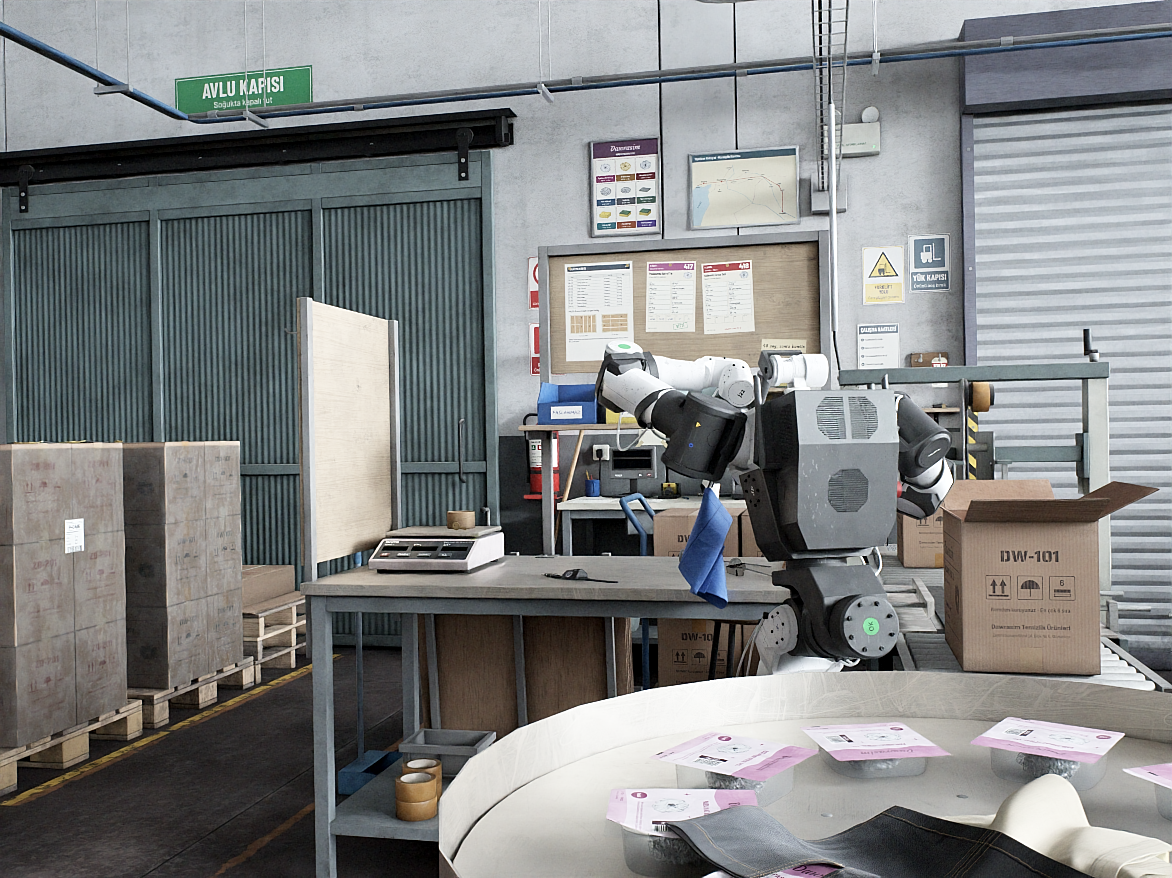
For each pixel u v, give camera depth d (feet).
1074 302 17.642
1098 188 17.580
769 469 6.608
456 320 19.785
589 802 3.708
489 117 19.838
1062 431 17.639
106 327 21.387
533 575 9.369
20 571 12.328
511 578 9.193
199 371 20.942
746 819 3.065
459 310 19.757
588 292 10.785
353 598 9.085
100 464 13.717
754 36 18.874
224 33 21.124
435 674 11.629
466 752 10.137
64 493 13.060
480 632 11.537
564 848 3.296
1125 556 17.421
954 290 18.169
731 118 18.971
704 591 7.950
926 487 7.505
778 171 18.779
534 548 19.805
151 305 21.062
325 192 20.239
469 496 19.736
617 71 19.413
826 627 6.318
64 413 21.599
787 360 7.103
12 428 21.772
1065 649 8.122
